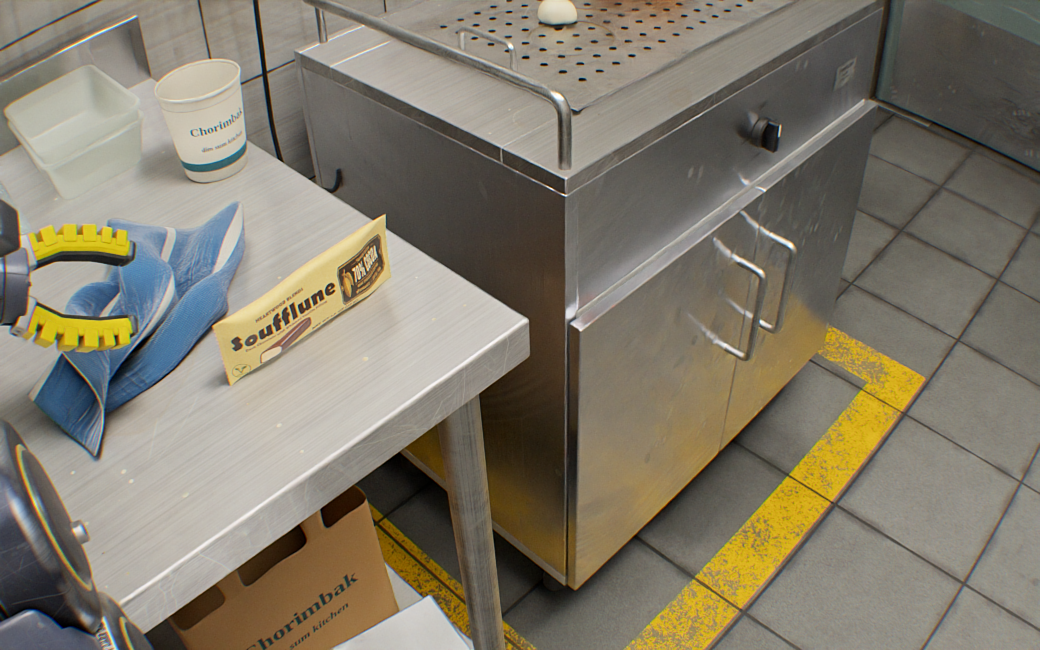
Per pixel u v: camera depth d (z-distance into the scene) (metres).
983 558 1.434
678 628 1.385
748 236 1.170
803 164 1.207
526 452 1.174
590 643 1.370
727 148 1.057
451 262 1.069
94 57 0.942
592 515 1.205
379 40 1.105
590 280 0.956
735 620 1.389
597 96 0.954
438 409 0.624
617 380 1.068
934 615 1.357
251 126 1.211
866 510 1.545
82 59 0.930
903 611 1.371
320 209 0.776
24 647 0.157
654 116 0.930
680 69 1.018
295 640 1.002
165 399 0.600
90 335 0.497
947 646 1.305
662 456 1.298
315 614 1.009
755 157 1.127
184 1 1.035
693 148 0.995
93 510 0.522
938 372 1.808
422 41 0.908
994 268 2.079
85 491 0.534
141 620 0.486
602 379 1.037
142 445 0.566
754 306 1.202
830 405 1.751
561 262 0.910
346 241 0.637
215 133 0.783
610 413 1.096
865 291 2.022
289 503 0.547
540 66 1.015
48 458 0.555
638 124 0.917
